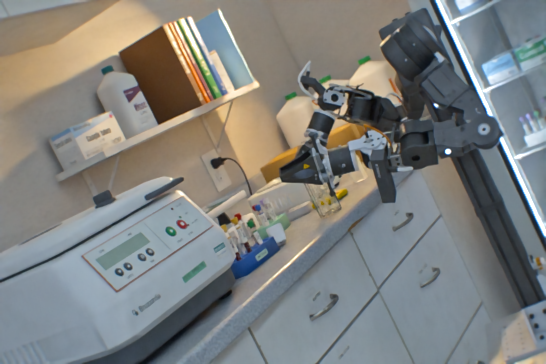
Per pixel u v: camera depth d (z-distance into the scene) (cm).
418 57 167.0
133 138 217.6
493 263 266.9
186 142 265.1
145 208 160.6
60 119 225.8
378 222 215.8
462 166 187.0
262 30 324.6
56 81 229.3
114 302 140.5
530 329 186.0
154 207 161.3
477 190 186.5
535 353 184.0
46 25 205.1
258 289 162.1
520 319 203.4
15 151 210.2
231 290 170.5
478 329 242.0
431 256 233.5
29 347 149.2
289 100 302.6
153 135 224.3
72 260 142.0
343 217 195.1
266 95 311.4
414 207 235.2
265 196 241.0
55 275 141.3
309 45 332.4
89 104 236.4
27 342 149.1
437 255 236.7
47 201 213.0
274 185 242.4
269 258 187.4
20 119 214.9
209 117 279.0
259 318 164.6
